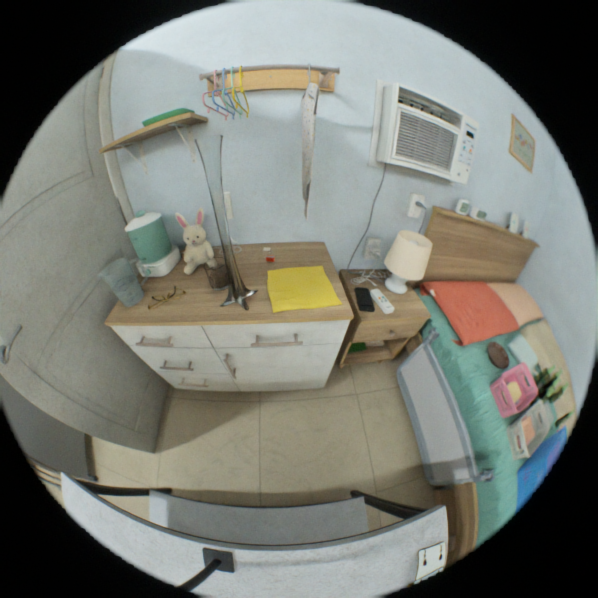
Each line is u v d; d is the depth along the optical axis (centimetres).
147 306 58.9
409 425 91.4
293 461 81.9
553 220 54.2
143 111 39.8
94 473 52.3
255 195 74.4
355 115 51.5
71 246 42.4
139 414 74.6
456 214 70.8
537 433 28.6
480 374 61.6
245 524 44.7
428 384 81.9
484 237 82.6
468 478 39.5
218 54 29.5
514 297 84.5
